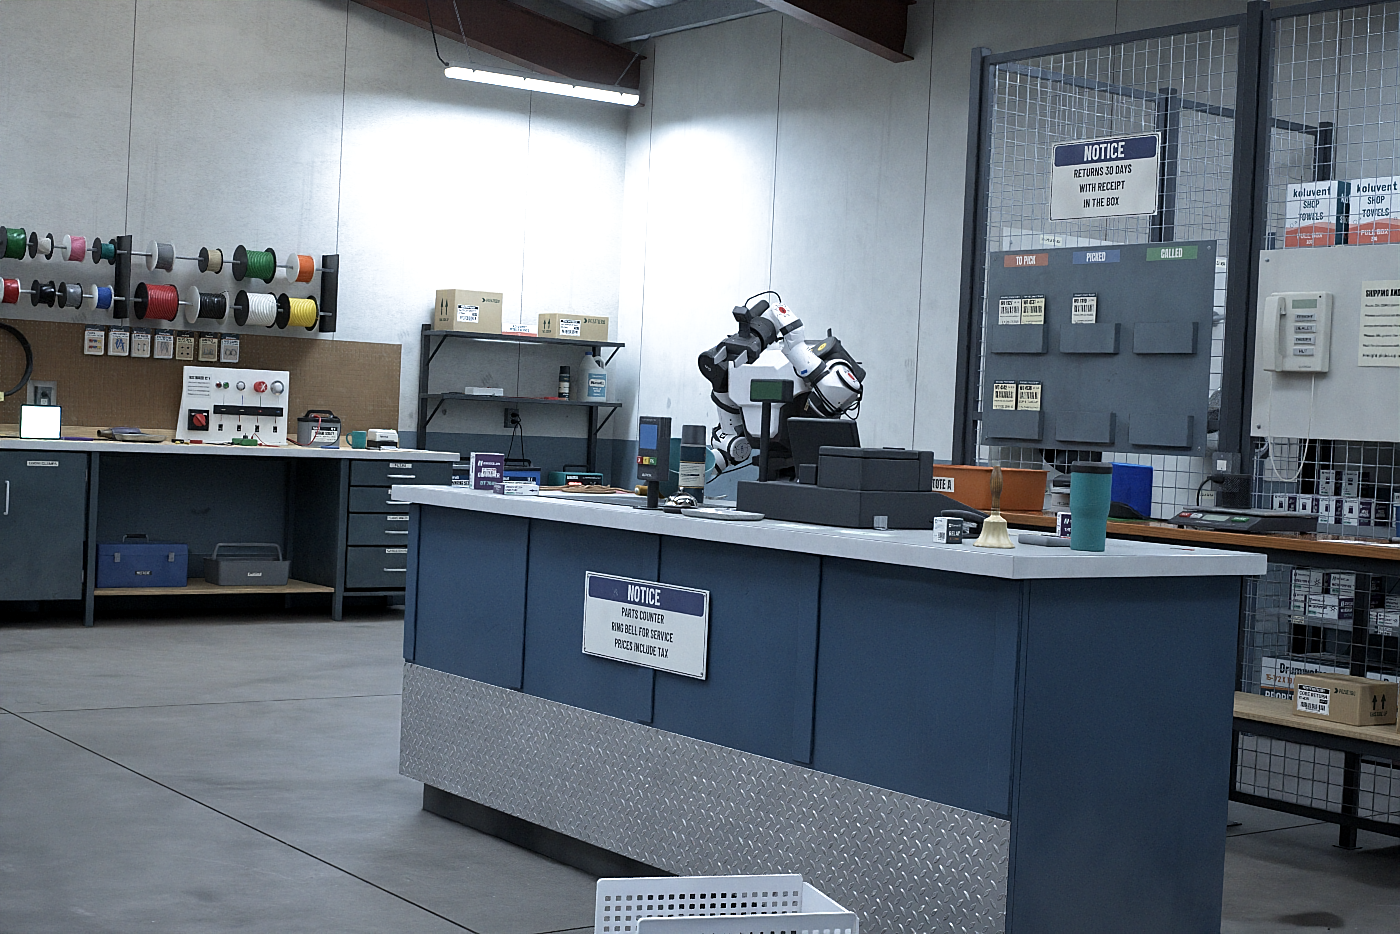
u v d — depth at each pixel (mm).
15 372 9947
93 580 9560
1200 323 5988
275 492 10847
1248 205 5845
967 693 3775
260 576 10290
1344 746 5104
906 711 3911
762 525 4274
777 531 4166
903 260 10081
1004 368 6651
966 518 4126
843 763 4060
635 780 4648
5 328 9883
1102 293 6307
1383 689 5194
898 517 4361
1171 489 7430
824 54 10618
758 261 11041
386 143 11149
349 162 11018
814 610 4133
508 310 11679
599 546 4800
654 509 4741
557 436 11927
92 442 9490
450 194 11409
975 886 3739
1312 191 7566
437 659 5429
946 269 9826
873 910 3969
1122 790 3858
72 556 9472
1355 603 5619
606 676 4763
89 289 10175
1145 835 3906
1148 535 5610
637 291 11987
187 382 10349
